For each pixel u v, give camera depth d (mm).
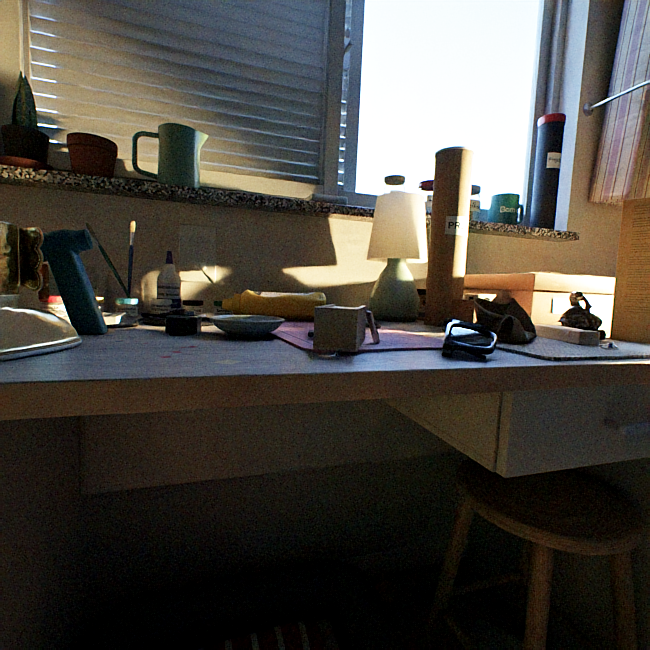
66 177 693
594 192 1144
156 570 871
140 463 772
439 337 563
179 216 813
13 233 291
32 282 306
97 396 250
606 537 564
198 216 825
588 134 1143
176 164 751
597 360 414
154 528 861
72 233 424
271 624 828
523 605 872
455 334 410
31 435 524
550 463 446
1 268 281
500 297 550
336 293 942
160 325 552
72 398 246
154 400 261
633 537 571
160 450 782
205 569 907
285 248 891
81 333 435
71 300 428
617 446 479
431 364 350
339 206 861
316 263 918
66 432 661
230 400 278
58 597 634
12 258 290
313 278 920
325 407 888
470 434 478
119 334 454
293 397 293
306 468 888
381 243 800
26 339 306
